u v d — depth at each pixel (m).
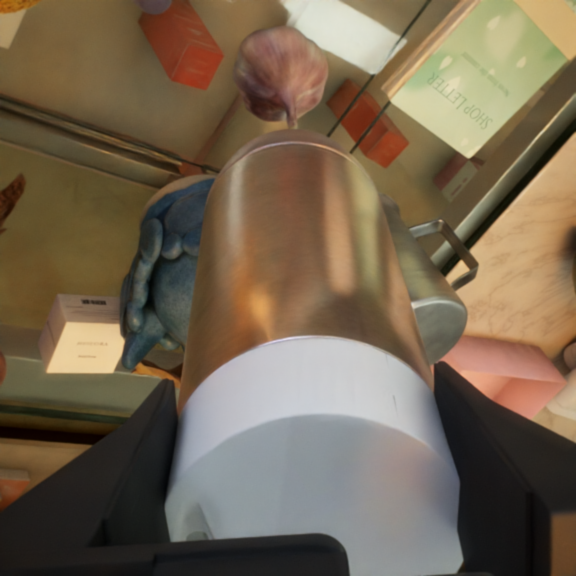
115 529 0.153
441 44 0.561
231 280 0.250
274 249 0.255
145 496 0.176
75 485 0.160
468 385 0.197
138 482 0.171
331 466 0.192
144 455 0.177
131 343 0.536
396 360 0.213
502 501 0.163
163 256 0.518
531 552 0.151
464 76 0.588
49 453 2.093
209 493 0.193
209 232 0.301
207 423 0.196
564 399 0.894
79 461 0.170
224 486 0.192
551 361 0.949
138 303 0.528
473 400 0.188
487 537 0.175
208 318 0.243
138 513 0.170
